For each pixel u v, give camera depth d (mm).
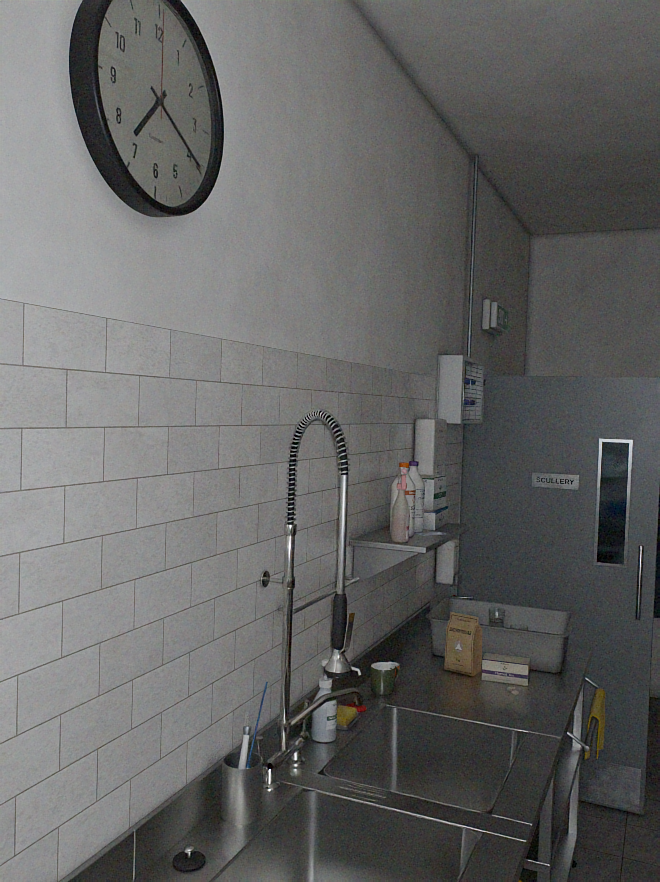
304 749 2178
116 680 1503
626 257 5220
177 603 1681
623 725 3674
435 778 2459
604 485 3683
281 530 2121
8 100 1200
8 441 1230
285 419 2113
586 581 3732
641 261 5184
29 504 1277
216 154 1663
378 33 2610
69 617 1375
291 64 2052
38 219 1267
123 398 1484
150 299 1546
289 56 2040
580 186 4267
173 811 1677
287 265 2083
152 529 1587
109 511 1461
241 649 1948
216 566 1821
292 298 2119
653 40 2597
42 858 1341
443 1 2393
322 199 2267
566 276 5376
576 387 3732
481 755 2402
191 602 1731
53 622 1340
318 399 2305
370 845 1886
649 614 3615
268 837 1778
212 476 1787
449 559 3532
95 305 1400
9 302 1219
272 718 2123
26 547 1275
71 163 1329
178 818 1697
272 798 1900
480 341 4204
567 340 5383
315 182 2219
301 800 1931
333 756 2140
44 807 1340
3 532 1229
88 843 1449
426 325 3275
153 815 1614
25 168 1237
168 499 1633
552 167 3957
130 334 1494
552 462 3788
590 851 3339
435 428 3161
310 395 2253
